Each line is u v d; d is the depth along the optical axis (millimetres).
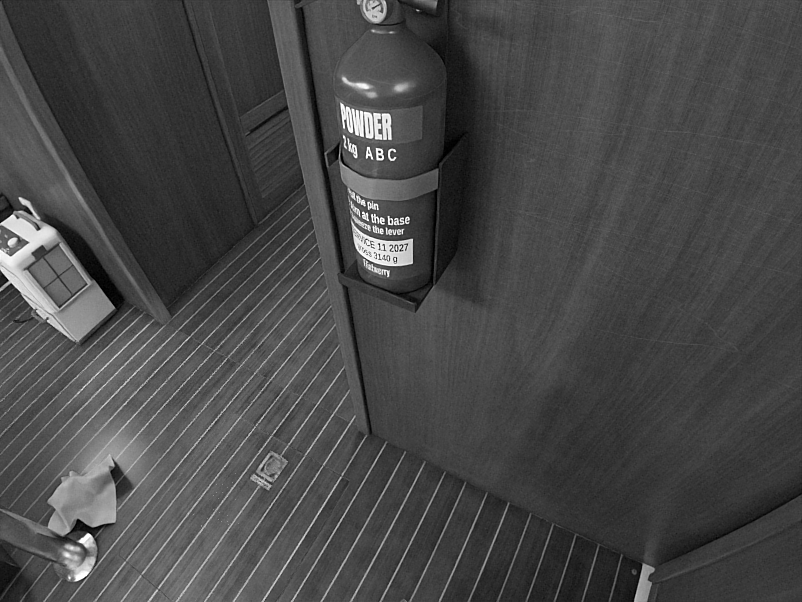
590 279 541
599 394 682
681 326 518
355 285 574
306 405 1390
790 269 402
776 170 353
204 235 1730
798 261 392
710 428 608
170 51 1314
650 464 741
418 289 570
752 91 324
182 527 1146
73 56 1061
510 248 571
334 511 1174
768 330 459
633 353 588
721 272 446
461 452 1094
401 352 897
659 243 462
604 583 1023
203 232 1720
